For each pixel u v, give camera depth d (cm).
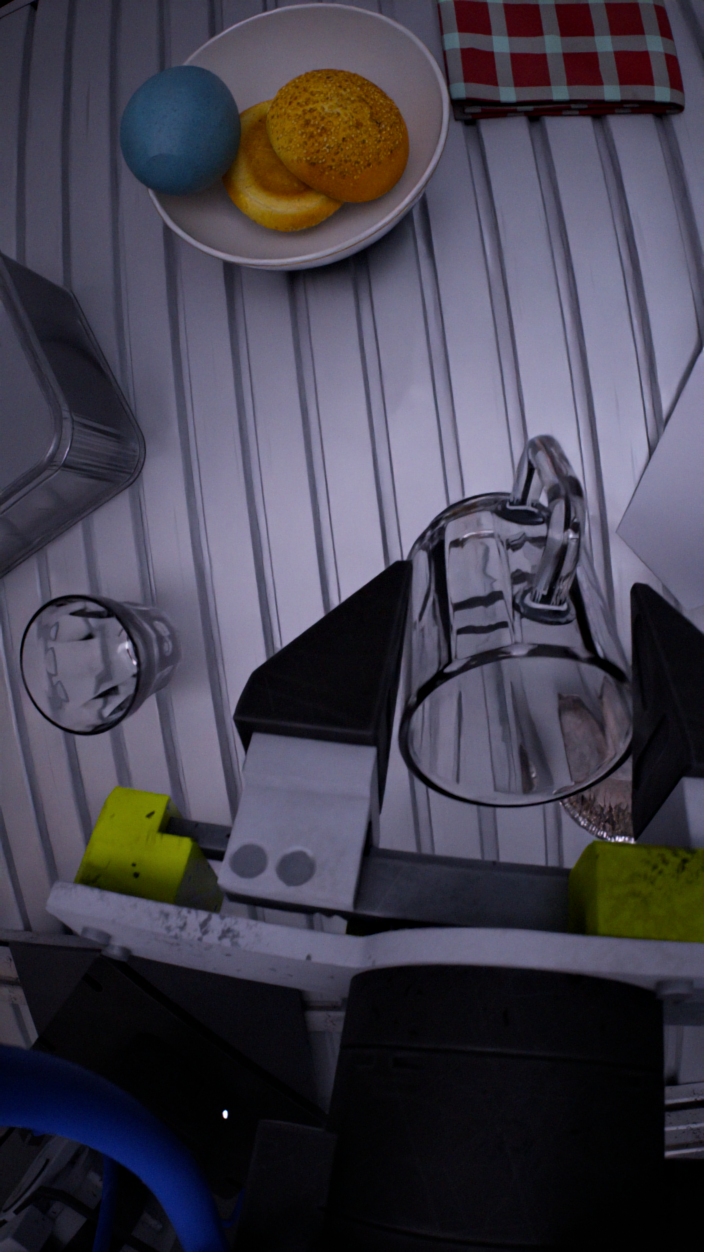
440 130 27.6
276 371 37.0
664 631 13.9
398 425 36.4
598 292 33.9
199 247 29.3
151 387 38.2
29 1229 21.6
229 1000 37.1
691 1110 35.8
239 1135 37.5
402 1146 7.4
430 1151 7.2
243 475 38.0
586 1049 7.9
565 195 33.4
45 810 42.8
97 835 12.0
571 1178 6.8
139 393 38.4
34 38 36.5
